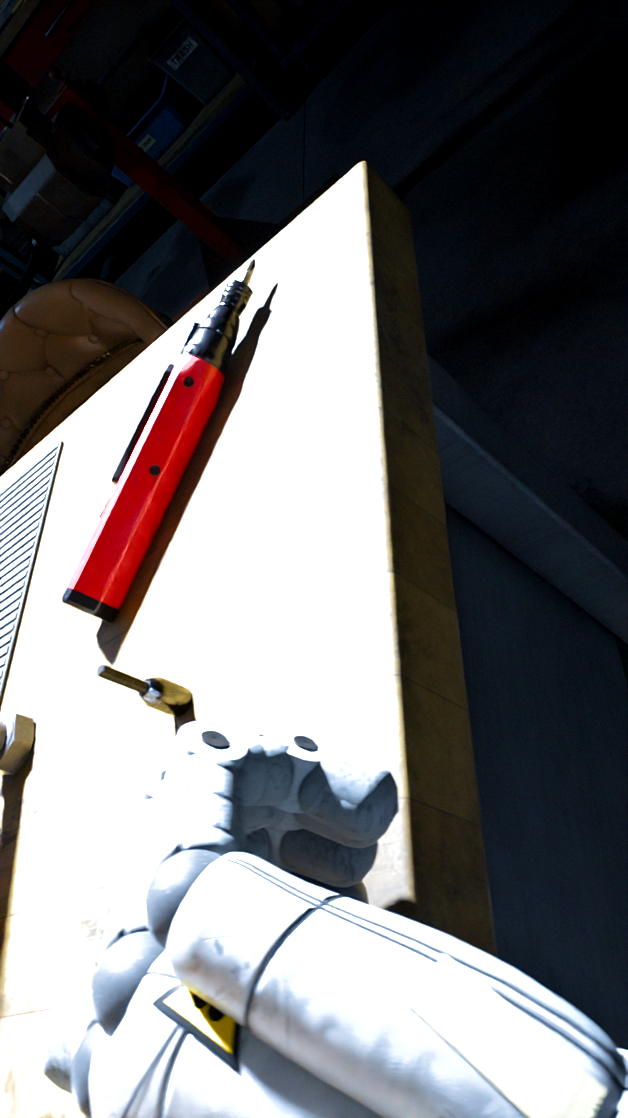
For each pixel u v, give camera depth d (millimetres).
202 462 438
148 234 3772
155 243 3643
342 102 2859
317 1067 128
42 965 344
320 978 129
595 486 1394
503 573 608
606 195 1692
